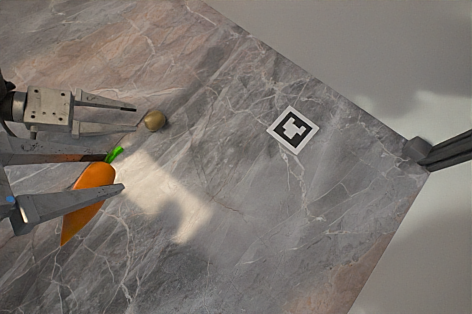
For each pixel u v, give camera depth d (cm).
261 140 62.1
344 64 58.2
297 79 67.6
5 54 67.9
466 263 35.1
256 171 59.7
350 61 56.4
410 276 42.8
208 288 52.0
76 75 66.5
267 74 67.9
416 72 48.2
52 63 67.4
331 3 49.0
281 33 63.9
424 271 40.8
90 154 34.0
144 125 62.6
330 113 64.8
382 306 43.7
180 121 63.2
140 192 57.6
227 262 53.6
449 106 49.1
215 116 63.8
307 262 53.9
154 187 58.0
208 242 54.7
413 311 37.4
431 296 36.4
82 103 53.6
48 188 57.4
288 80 67.5
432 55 44.0
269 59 69.4
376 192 58.8
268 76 67.7
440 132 55.0
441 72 45.2
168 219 55.9
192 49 69.8
